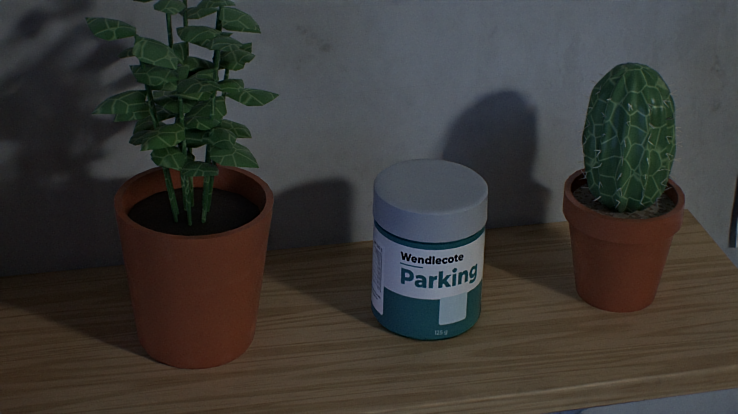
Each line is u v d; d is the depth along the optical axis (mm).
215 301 1119
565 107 1308
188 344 1133
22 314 1200
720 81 1333
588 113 1205
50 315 1200
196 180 1187
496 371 1153
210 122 1089
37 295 1223
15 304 1212
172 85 1085
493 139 1304
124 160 1236
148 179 1171
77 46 1194
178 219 1136
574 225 1206
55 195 1233
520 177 1323
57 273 1252
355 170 1285
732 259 1403
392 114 1275
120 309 1210
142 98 1073
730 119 1349
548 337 1193
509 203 1329
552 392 1137
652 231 1186
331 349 1172
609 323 1211
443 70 1271
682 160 1353
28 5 1173
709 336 1199
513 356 1170
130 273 1133
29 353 1156
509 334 1195
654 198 1199
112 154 1232
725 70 1331
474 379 1143
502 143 1307
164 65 1041
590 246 1206
